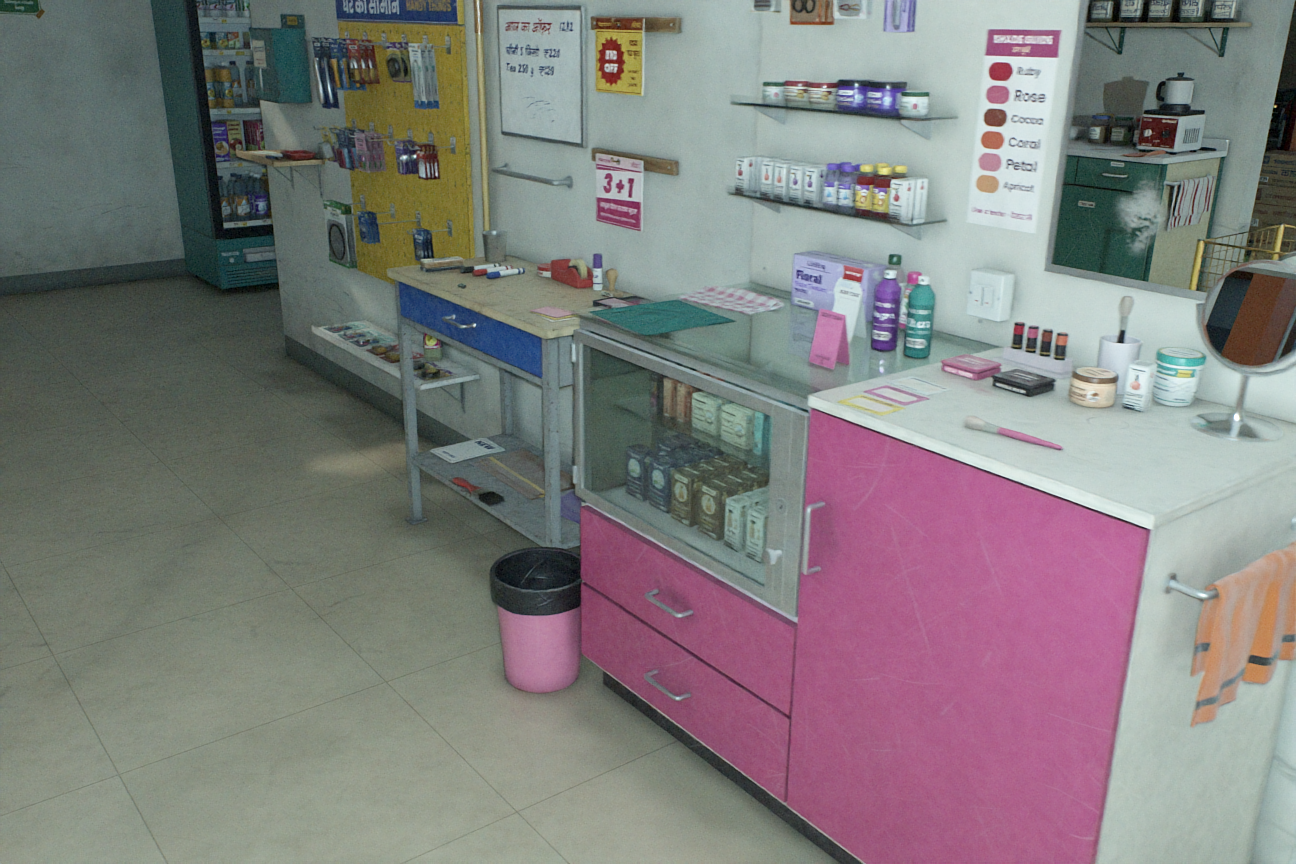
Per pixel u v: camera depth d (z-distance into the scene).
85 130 6.520
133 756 2.521
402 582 3.288
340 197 4.584
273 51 4.472
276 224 5.204
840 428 1.884
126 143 6.661
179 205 6.852
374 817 2.333
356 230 4.477
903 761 1.923
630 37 2.855
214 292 6.626
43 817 2.334
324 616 3.101
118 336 5.720
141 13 6.526
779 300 2.488
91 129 6.536
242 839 2.272
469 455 3.597
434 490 3.920
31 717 2.659
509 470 3.489
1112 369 1.926
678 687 2.415
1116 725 1.591
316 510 3.757
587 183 3.220
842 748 2.039
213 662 2.881
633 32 2.842
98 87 6.500
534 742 2.573
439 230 3.846
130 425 4.508
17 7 6.174
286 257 5.188
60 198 6.540
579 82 3.134
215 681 2.800
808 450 1.955
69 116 6.455
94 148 6.571
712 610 2.265
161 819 2.327
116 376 5.102
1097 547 1.546
